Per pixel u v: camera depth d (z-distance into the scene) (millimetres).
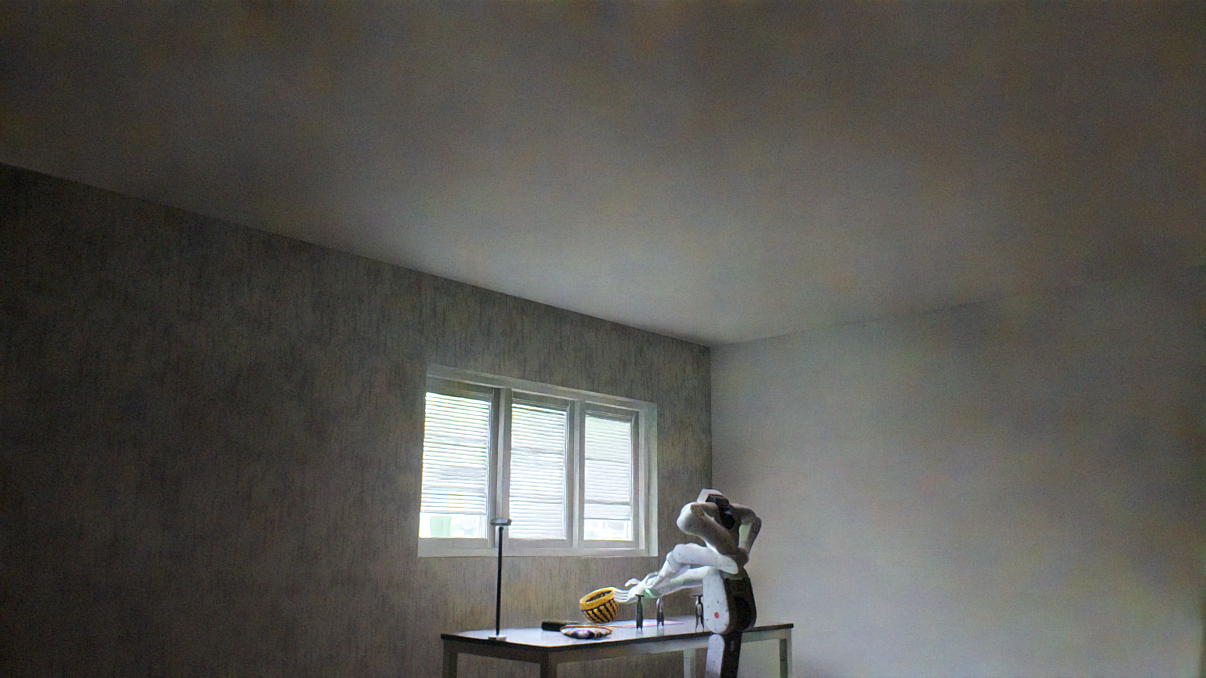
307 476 4108
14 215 3401
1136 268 4570
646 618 5207
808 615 5632
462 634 4205
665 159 3324
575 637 4017
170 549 3639
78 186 3577
